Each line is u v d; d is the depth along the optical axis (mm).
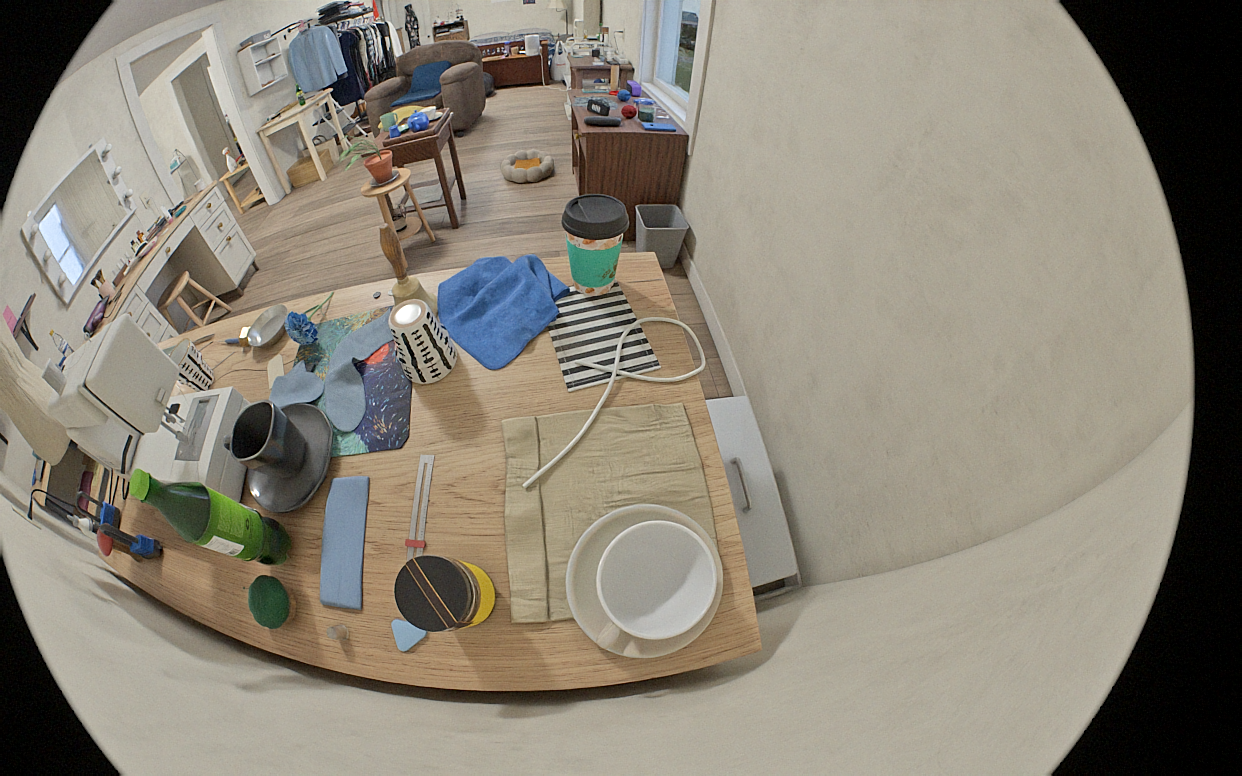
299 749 98
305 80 2184
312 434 407
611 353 484
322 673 287
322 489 377
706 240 1413
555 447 415
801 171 732
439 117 1565
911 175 413
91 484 498
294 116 1919
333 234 1974
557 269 578
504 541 358
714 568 280
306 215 2185
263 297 1681
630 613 294
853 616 342
